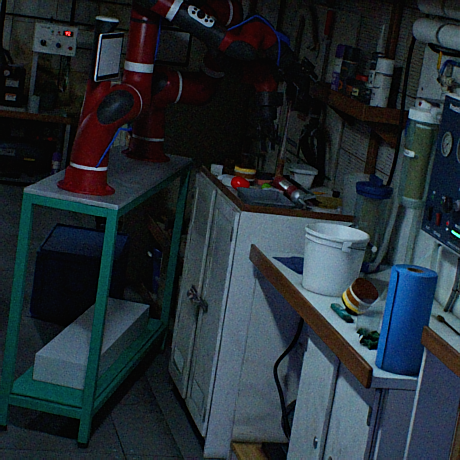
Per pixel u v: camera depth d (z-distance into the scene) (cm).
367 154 478.4
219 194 468.1
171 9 434.6
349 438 340.2
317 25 558.5
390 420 325.4
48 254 584.4
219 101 660.9
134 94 443.1
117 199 441.5
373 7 495.9
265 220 442.9
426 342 312.0
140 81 455.0
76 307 589.7
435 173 389.3
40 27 865.3
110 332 503.5
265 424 453.8
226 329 449.1
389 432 326.2
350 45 513.5
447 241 376.1
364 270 431.2
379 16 488.5
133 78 454.8
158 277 646.9
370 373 320.9
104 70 437.6
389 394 323.6
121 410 492.2
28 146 884.8
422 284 321.3
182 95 520.9
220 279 454.6
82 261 585.1
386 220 461.5
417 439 320.2
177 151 661.9
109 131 440.0
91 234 631.6
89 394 445.8
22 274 442.1
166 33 523.6
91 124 438.7
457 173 373.8
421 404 318.1
